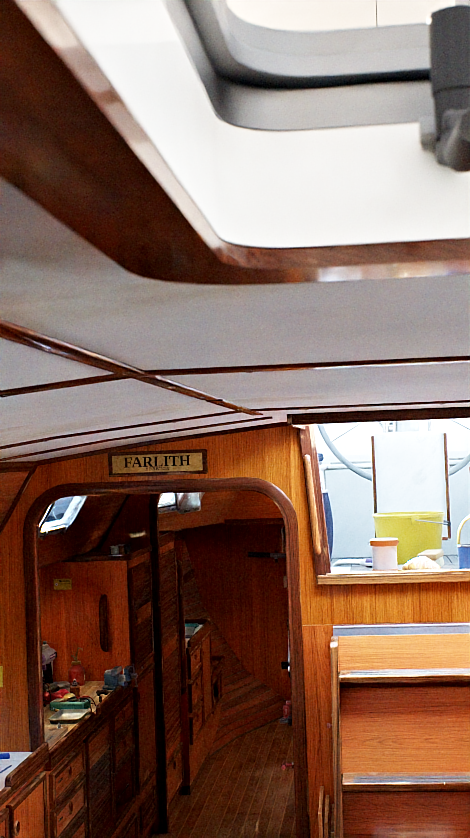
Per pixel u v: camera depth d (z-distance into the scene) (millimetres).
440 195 587
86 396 1671
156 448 3810
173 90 435
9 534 3857
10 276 659
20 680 3839
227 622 8450
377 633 3679
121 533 5795
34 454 3262
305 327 981
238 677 8252
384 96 592
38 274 655
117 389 1624
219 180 563
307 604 3739
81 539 5286
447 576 3662
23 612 3844
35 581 3834
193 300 787
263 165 592
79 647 5249
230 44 547
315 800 3718
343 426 5647
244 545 8452
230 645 8442
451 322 983
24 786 3610
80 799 4222
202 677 6853
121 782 5194
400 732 3550
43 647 5187
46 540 4623
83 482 3834
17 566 3851
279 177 595
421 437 4827
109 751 4700
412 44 581
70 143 345
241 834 5662
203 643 6969
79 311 823
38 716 3820
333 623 3728
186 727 6371
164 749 5731
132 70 356
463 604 3684
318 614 3734
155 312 844
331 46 585
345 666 3644
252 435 3775
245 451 3776
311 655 3733
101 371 1344
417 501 4821
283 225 594
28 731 3831
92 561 5254
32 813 3638
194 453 3777
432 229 587
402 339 1118
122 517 5797
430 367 1514
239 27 562
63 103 307
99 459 3830
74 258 608
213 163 547
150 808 5505
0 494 3667
